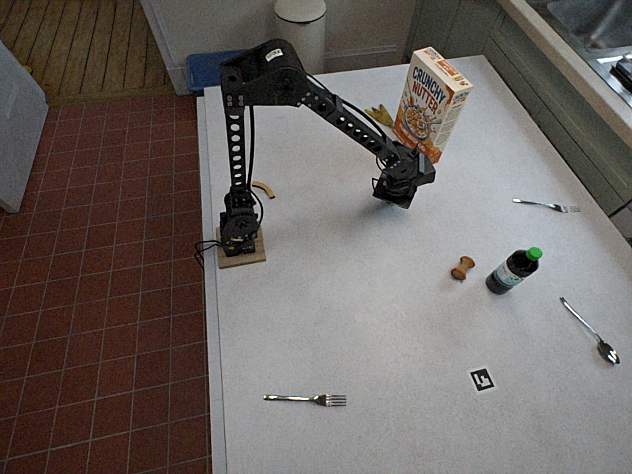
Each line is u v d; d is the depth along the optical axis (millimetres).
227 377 832
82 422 1419
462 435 777
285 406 801
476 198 1120
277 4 1936
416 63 1019
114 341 1585
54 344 1576
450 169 1183
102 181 2062
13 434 1396
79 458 1357
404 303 933
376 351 868
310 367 846
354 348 871
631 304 943
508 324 908
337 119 711
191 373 1519
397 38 2457
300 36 1960
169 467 1345
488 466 749
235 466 741
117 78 2558
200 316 1650
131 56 2698
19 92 2106
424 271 983
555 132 1350
